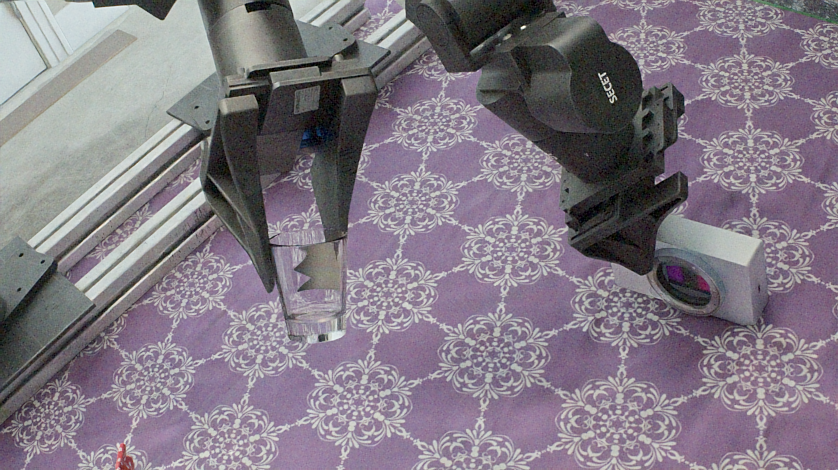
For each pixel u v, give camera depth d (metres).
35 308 1.008
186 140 1.169
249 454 0.857
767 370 0.766
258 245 0.611
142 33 3.222
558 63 0.631
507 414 0.812
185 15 3.215
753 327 0.798
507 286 0.909
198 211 1.059
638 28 1.123
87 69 3.150
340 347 0.915
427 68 1.183
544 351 0.846
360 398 0.867
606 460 0.754
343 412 0.861
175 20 3.212
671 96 0.753
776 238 0.855
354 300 0.952
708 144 0.961
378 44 1.173
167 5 0.624
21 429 0.957
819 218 0.855
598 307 0.862
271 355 0.932
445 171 1.044
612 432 0.770
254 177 0.595
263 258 0.611
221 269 1.038
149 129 2.786
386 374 0.878
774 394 0.749
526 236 0.946
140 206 1.155
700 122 0.985
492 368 0.849
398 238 0.994
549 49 0.629
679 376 0.788
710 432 0.743
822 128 0.930
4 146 2.991
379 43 1.186
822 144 0.916
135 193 1.151
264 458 0.850
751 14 1.084
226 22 0.624
